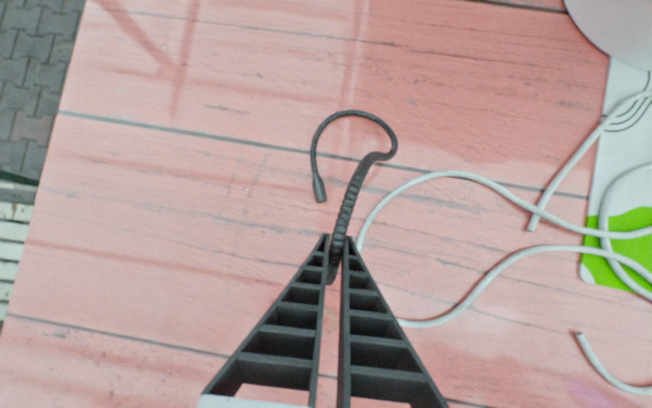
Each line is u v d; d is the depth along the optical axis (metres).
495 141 0.304
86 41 0.326
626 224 0.290
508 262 0.286
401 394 0.086
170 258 0.302
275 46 0.320
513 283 0.291
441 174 0.295
